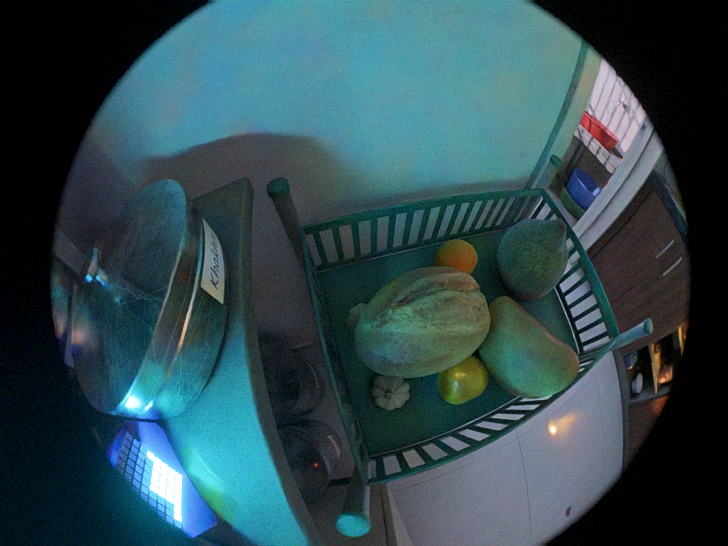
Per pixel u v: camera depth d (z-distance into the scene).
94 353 0.058
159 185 0.116
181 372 0.089
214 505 0.072
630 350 0.636
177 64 0.077
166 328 0.078
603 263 0.844
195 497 0.068
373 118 0.209
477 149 0.272
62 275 0.062
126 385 0.056
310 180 0.261
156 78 0.075
